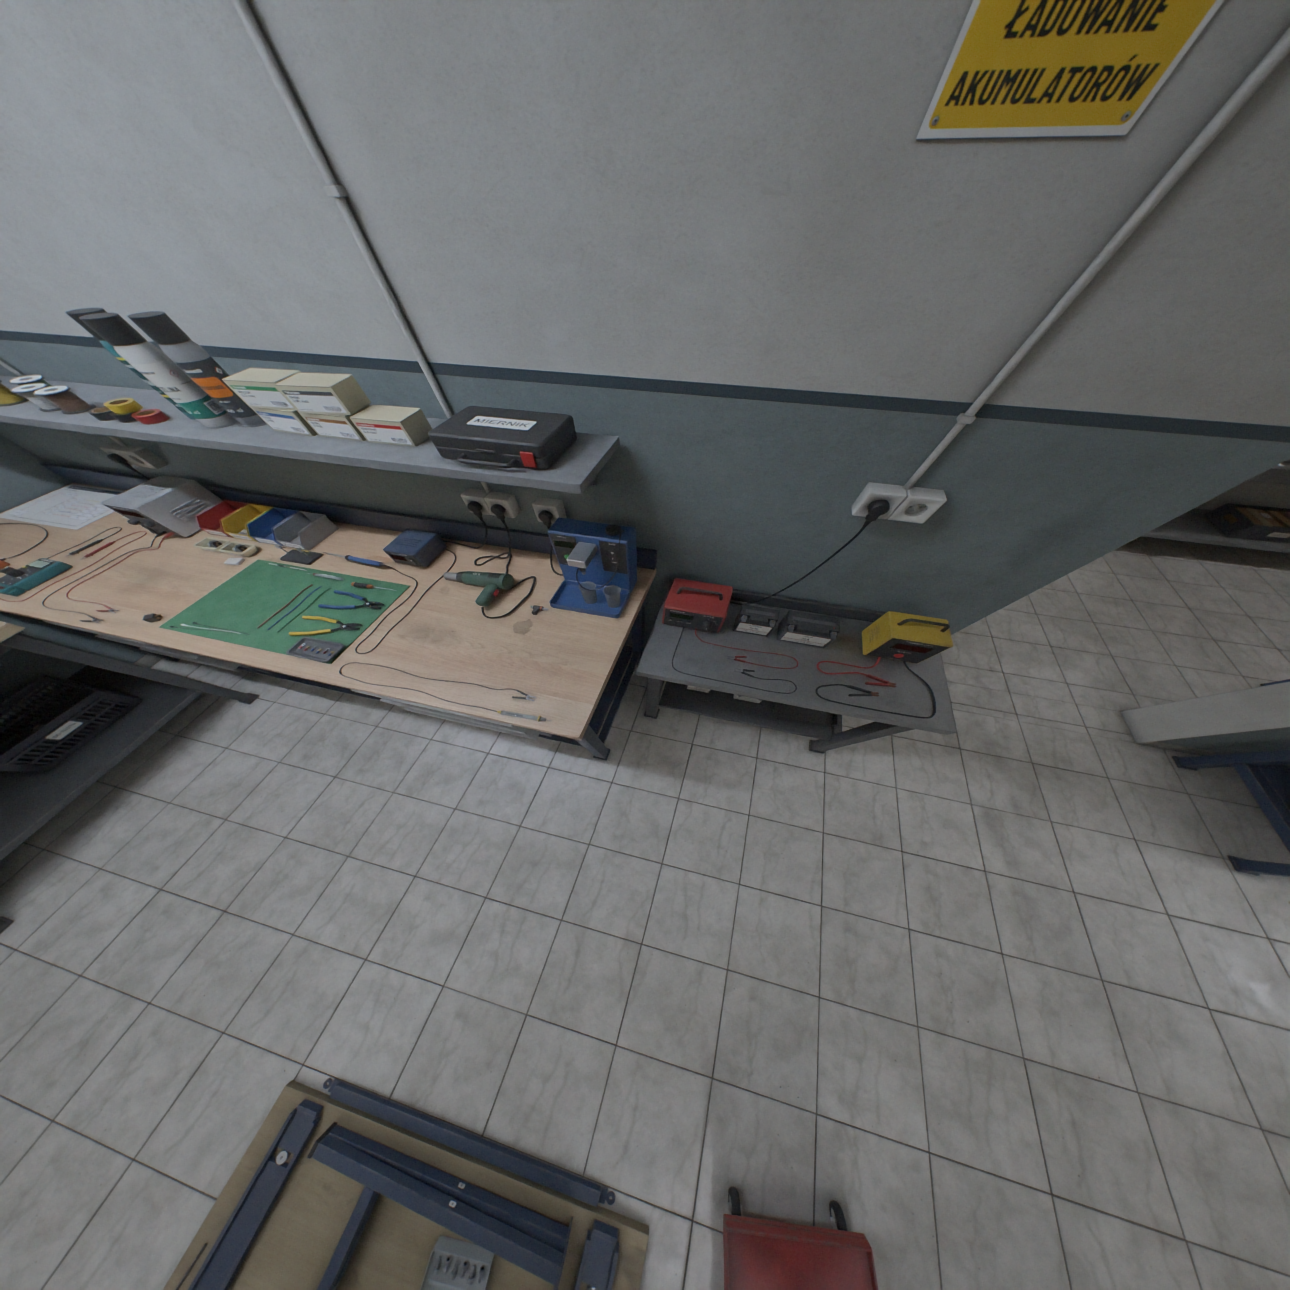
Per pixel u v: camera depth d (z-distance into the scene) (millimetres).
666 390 697
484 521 1213
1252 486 2339
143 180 578
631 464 872
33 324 882
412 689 931
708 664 1106
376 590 1149
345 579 1180
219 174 551
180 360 704
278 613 1092
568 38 387
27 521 1390
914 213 442
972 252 460
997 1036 1119
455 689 933
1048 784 1570
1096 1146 993
